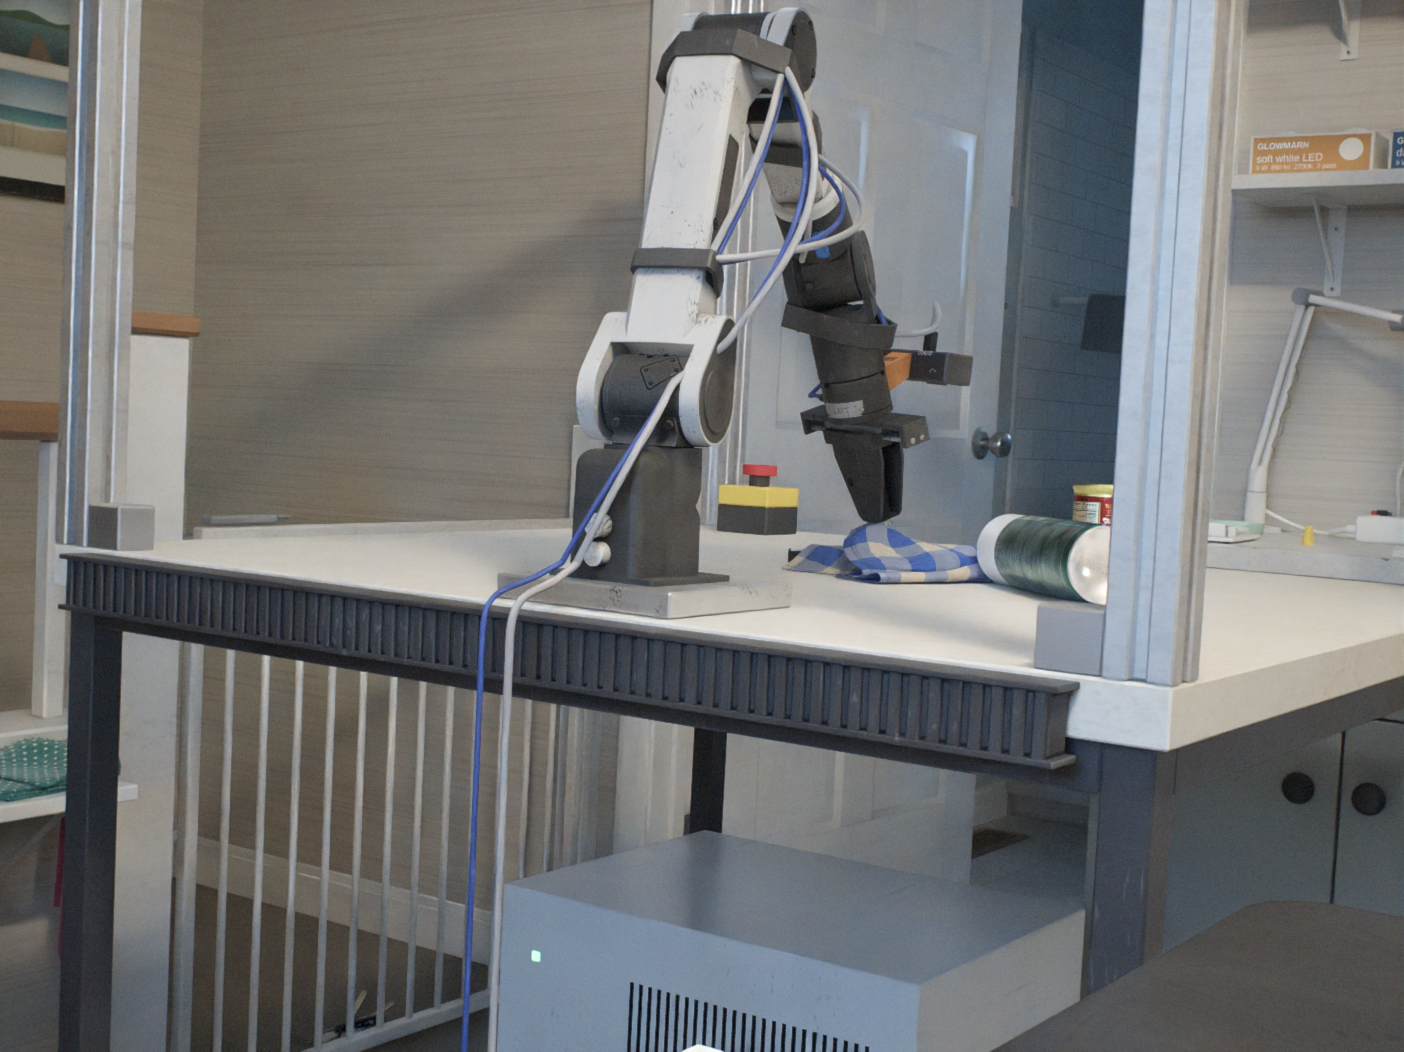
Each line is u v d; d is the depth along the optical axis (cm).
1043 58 454.4
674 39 130.4
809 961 152.0
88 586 142.6
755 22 131.8
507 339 316.6
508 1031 171.4
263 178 351.1
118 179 148.1
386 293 333.0
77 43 146.8
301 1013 290.5
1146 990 76.0
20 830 208.5
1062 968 169.4
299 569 137.8
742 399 223.3
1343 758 195.2
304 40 343.9
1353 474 234.9
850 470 160.2
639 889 171.6
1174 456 95.1
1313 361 237.5
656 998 161.3
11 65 325.5
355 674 339.6
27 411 213.4
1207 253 94.8
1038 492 471.3
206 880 363.0
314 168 343.0
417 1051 276.0
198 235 362.3
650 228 126.1
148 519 147.7
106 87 146.0
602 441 301.2
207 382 361.7
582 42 305.7
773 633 111.1
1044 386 469.4
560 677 115.3
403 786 333.1
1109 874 98.7
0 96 324.2
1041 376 467.5
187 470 365.4
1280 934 85.9
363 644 125.4
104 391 149.1
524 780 291.6
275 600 130.4
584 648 114.5
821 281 151.8
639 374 122.5
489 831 321.3
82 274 147.0
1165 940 205.7
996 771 102.4
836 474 327.9
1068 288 476.9
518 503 315.9
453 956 324.8
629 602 117.3
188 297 362.3
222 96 357.4
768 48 128.1
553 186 309.9
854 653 105.7
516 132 314.4
